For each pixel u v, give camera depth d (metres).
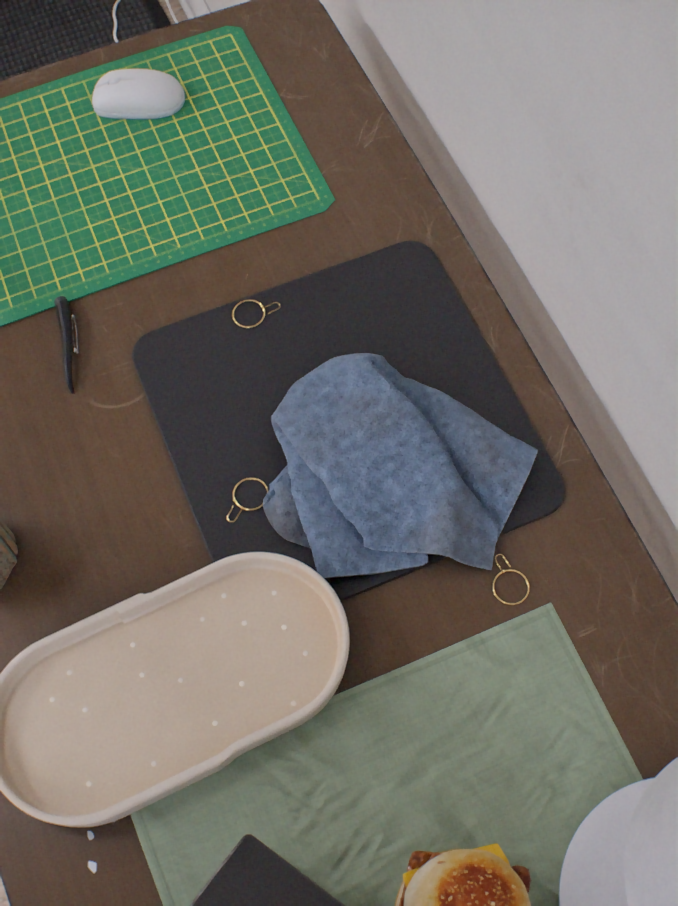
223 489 0.980
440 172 1.251
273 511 0.964
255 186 1.135
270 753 0.879
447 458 0.951
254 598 0.923
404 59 1.219
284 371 1.033
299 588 0.926
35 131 1.172
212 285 1.082
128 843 0.849
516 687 0.903
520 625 0.927
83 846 0.848
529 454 0.975
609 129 0.846
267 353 1.042
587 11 0.806
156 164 1.149
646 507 1.051
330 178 1.141
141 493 0.984
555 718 0.892
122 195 1.131
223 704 0.884
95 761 0.863
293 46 1.228
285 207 1.123
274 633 0.909
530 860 0.841
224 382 1.028
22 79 1.211
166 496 0.982
